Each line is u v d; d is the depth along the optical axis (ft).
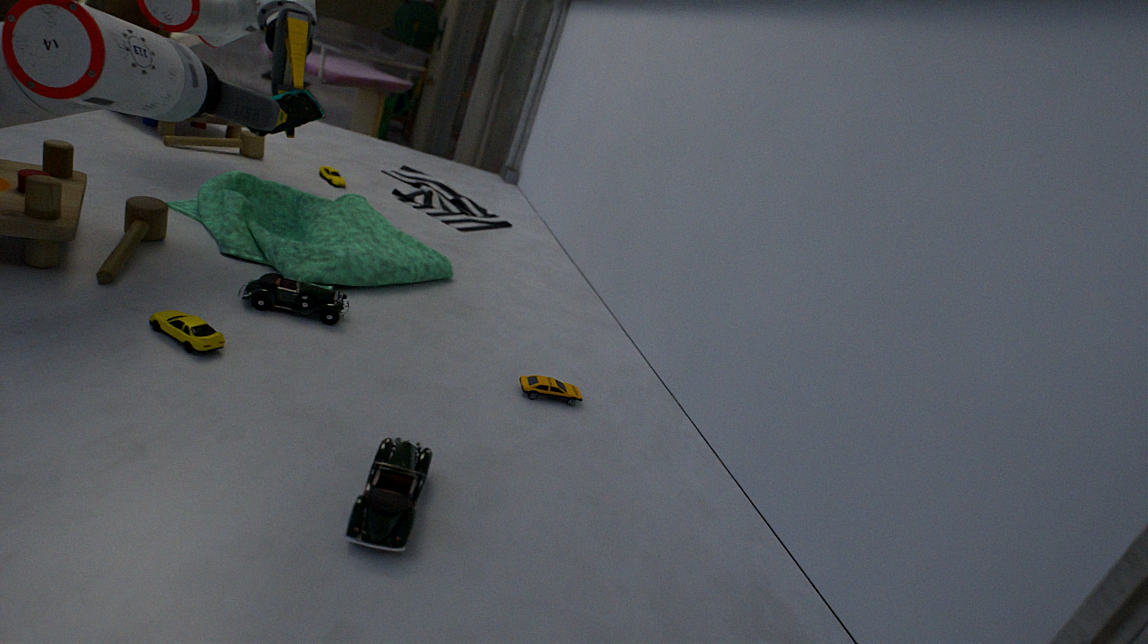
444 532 1.512
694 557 1.756
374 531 1.357
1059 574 1.273
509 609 1.370
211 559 1.230
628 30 4.060
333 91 22.926
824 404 1.927
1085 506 1.256
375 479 1.459
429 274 2.871
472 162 10.446
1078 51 1.446
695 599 1.602
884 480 1.684
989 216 1.563
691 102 3.091
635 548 1.703
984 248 1.558
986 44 1.667
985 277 1.540
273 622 1.156
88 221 2.320
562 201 4.578
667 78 3.392
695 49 3.164
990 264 1.535
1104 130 1.362
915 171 1.793
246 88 2.204
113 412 1.495
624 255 3.439
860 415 1.797
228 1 2.911
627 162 3.653
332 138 4.989
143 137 3.409
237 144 3.671
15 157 2.608
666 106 3.335
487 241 3.873
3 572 1.071
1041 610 1.289
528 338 2.740
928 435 1.594
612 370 2.739
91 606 1.070
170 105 1.931
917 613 1.527
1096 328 1.301
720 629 1.536
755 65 2.644
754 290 2.349
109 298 1.917
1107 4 1.409
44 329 1.682
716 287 2.578
